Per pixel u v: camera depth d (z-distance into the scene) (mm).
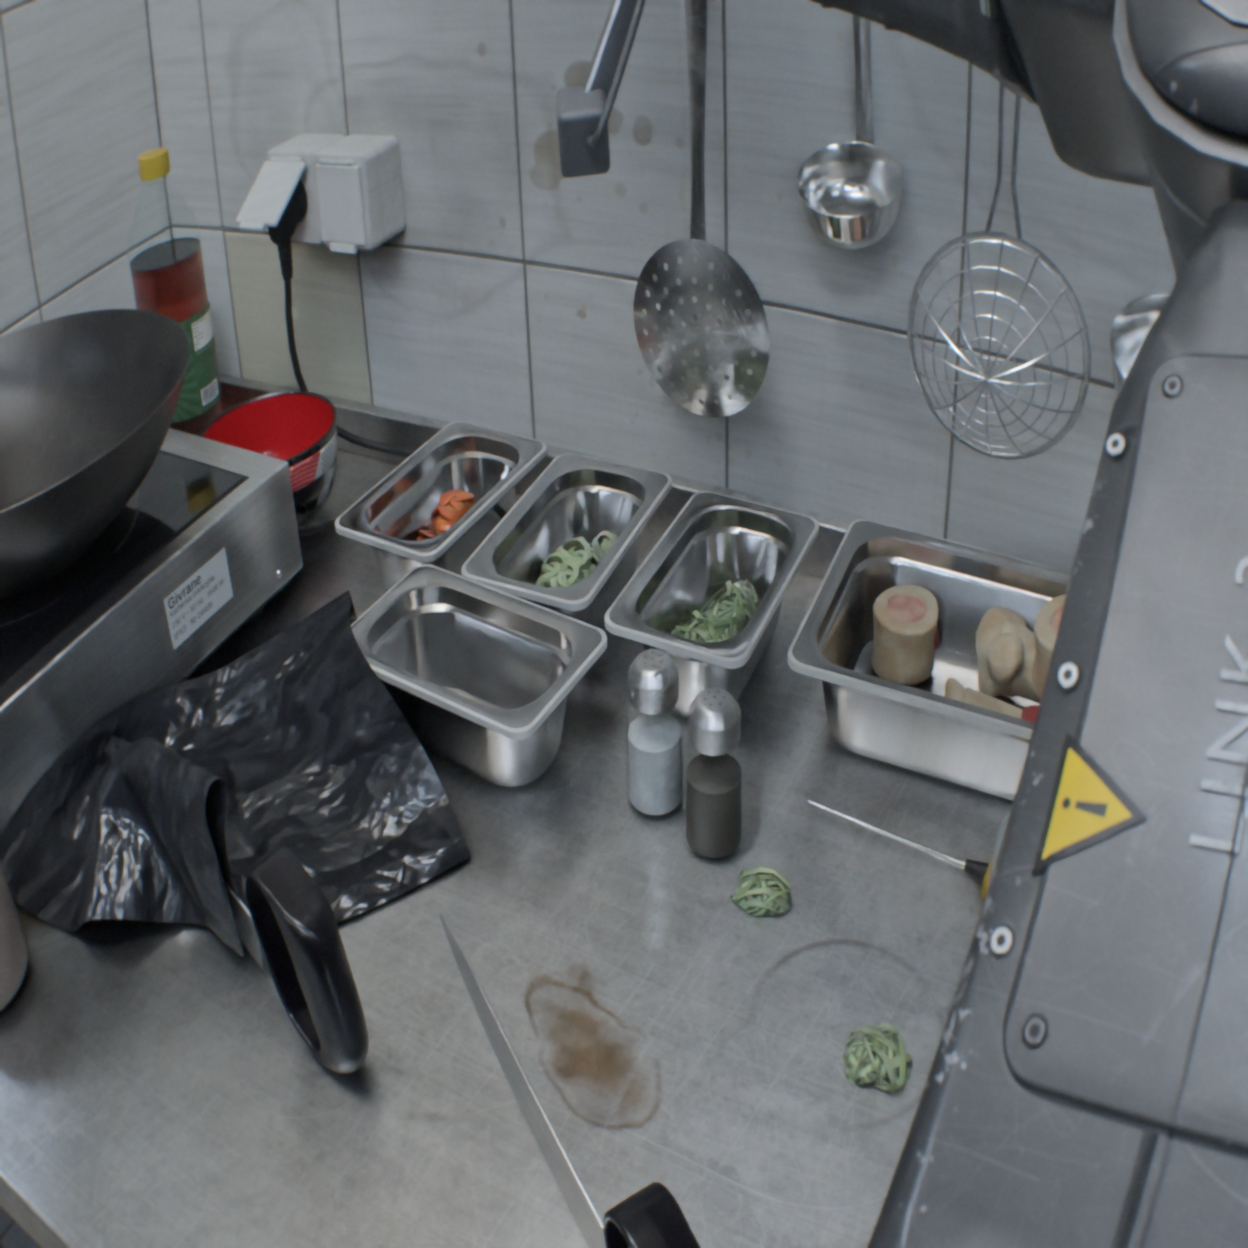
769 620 843
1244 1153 132
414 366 1159
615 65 493
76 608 816
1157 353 192
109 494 794
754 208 926
